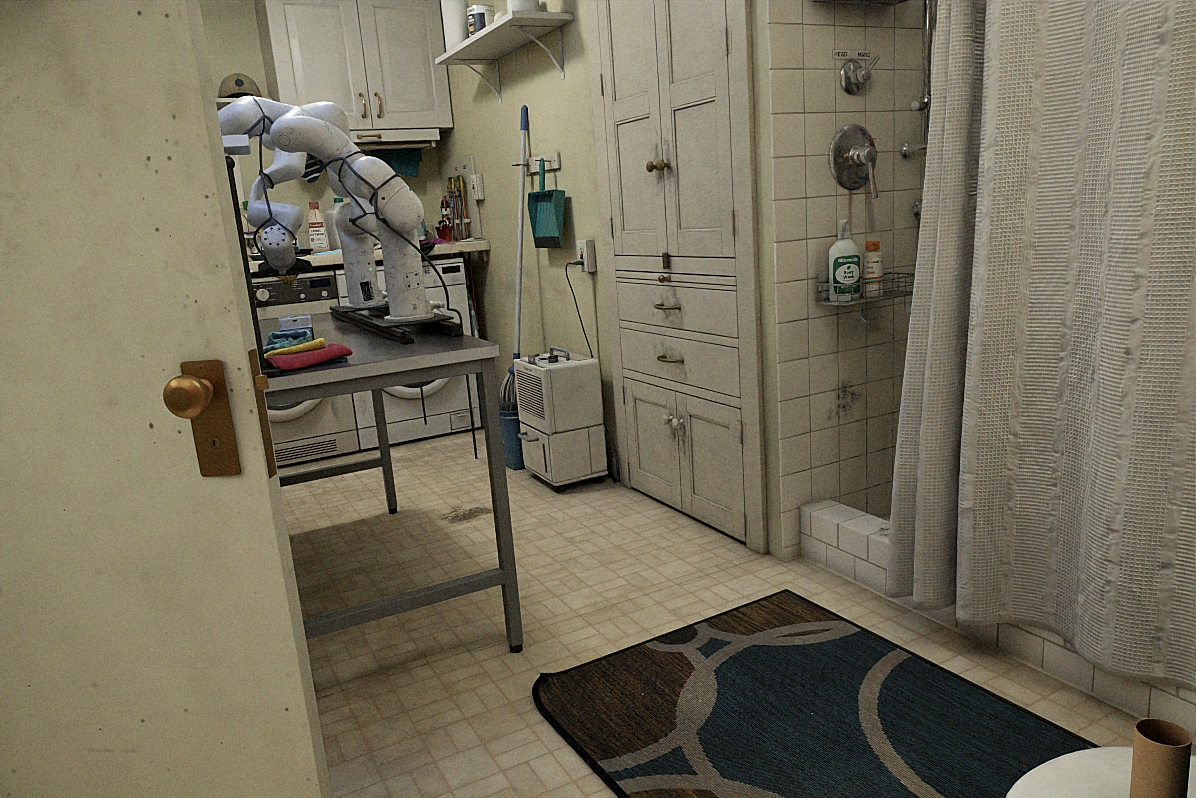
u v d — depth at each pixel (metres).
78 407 1.120
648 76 2.568
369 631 2.190
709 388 2.565
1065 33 1.530
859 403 2.455
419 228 4.358
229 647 1.190
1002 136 1.594
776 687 1.781
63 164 1.048
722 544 2.568
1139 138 1.403
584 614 2.192
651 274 2.746
